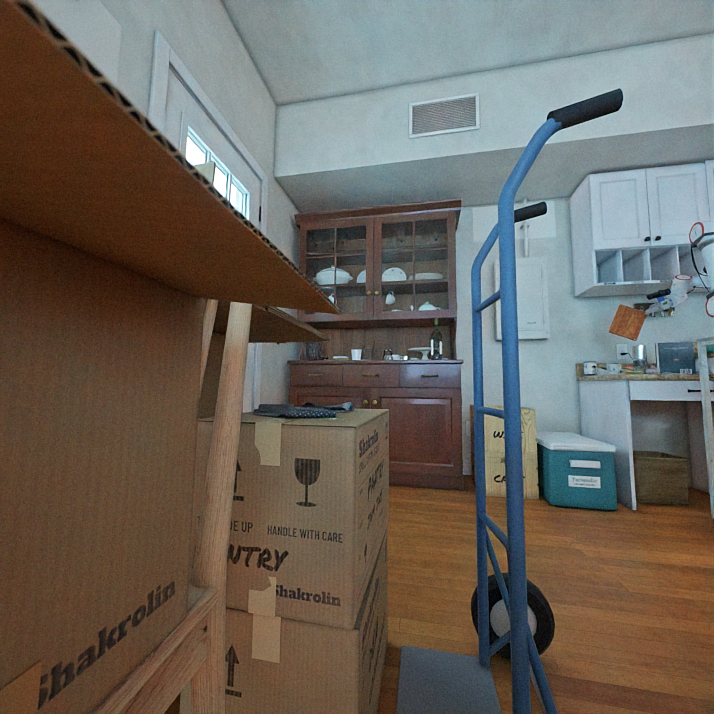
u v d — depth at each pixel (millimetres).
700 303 2351
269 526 538
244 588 537
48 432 193
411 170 2287
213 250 171
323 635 510
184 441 305
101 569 225
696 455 2229
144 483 261
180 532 299
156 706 284
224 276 223
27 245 183
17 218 168
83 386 213
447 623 936
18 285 179
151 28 1311
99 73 72
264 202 2200
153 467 269
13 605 176
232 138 1834
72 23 1014
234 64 1889
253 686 523
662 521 1675
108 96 75
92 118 83
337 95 2336
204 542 362
